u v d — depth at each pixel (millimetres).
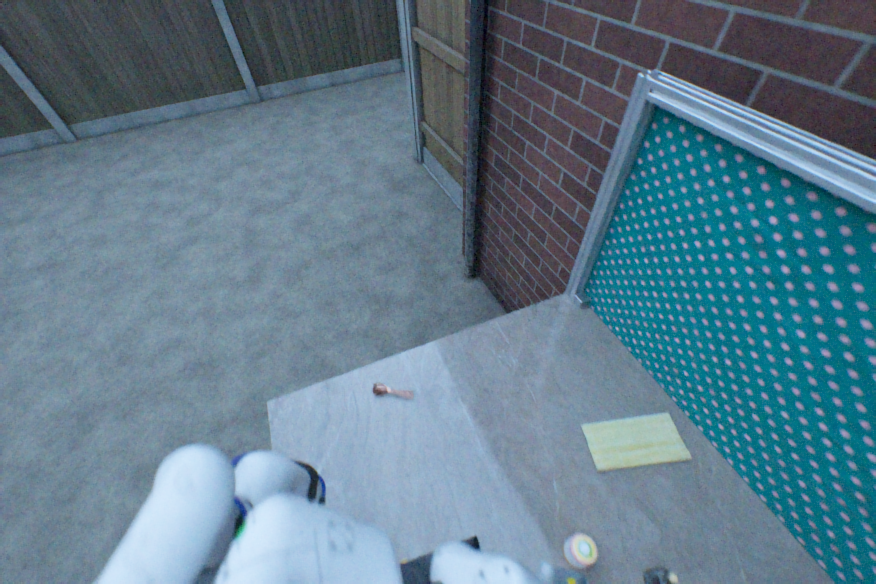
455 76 2313
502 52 1395
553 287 1624
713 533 833
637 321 1072
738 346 804
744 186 692
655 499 882
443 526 867
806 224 621
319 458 983
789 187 627
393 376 1132
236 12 3880
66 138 3976
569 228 1382
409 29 2587
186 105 4239
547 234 1528
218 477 414
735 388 842
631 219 974
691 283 864
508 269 1977
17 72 3504
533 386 1088
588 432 985
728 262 766
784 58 658
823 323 642
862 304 585
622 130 863
